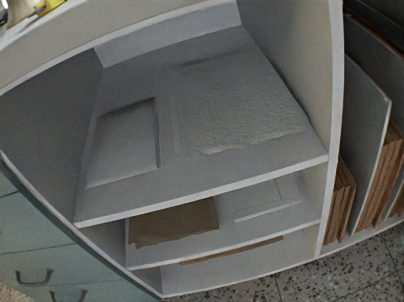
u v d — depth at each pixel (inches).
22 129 16.11
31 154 16.59
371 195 25.27
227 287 34.68
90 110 28.38
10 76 9.16
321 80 15.38
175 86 27.67
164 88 27.93
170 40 34.46
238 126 20.69
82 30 8.73
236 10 32.76
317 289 31.16
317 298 30.32
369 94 18.94
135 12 8.70
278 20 19.17
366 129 21.16
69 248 19.94
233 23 33.98
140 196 19.56
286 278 33.46
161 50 34.27
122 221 28.55
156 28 33.00
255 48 29.19
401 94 20.90
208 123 21.38
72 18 8.32
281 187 26.61
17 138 15.36
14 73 9.13
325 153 18.12
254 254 33.15
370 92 18.68
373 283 29.03
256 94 22.62
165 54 33.16
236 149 20.32
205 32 34.40
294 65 19.53
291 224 24.56
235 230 25.64
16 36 8.68
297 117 19.82
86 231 20.88
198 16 32.73
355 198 27.15
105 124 26.02
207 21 33.37
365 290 28.76
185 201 19.07
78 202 20.56
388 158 21.33
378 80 24.33
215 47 31.30
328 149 17.75
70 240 19.11
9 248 19.47
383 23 25.56
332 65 13.14
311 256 30.91
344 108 24.56
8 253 20.14
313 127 19.75
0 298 38.54
